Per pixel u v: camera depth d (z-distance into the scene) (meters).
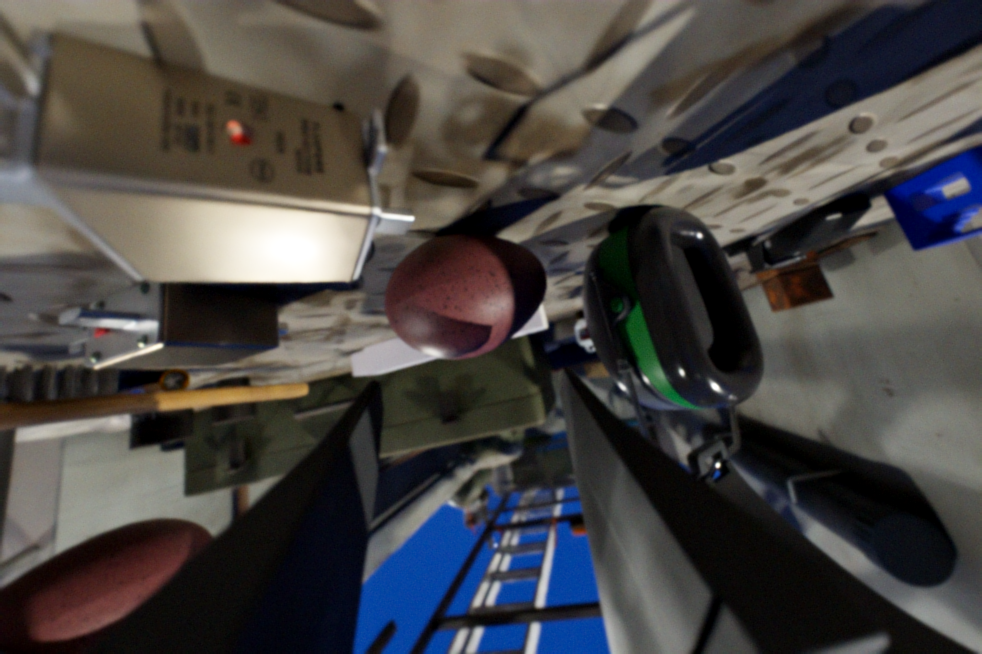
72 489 0.515
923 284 0.344
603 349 0.170
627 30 0.074
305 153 0.068
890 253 0.369
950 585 0.405
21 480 0.528
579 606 1.536
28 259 0.103
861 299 0.422
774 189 0.187
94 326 0.134
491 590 2.004
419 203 0.121
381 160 0.069
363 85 0.073
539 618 1.550
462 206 0.130
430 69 0.073
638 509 0.067
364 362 0.361
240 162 0.060
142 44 0.057
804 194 0.206
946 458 0.369
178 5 0.053
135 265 0.071
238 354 0.163
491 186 0.121
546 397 0.554
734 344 0.171
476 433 0.480
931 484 0.395
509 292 0.129
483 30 0.067
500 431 0.475
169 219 0.059
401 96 0.077
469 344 0.129
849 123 0.135
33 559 0.489
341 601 0.072
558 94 0.087
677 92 0.096
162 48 0.058
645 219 0.156
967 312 0.312
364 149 0.077
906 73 0.112
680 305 0.139
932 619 0.445
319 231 0.074
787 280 0.407
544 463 2.605
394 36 0.065
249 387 0.294
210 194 0.057
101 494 0.543
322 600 0.064
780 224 0.261
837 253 0.439
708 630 0.051
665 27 0.076
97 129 0.050
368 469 0.089
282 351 0.298
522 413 0.472
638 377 0.155
